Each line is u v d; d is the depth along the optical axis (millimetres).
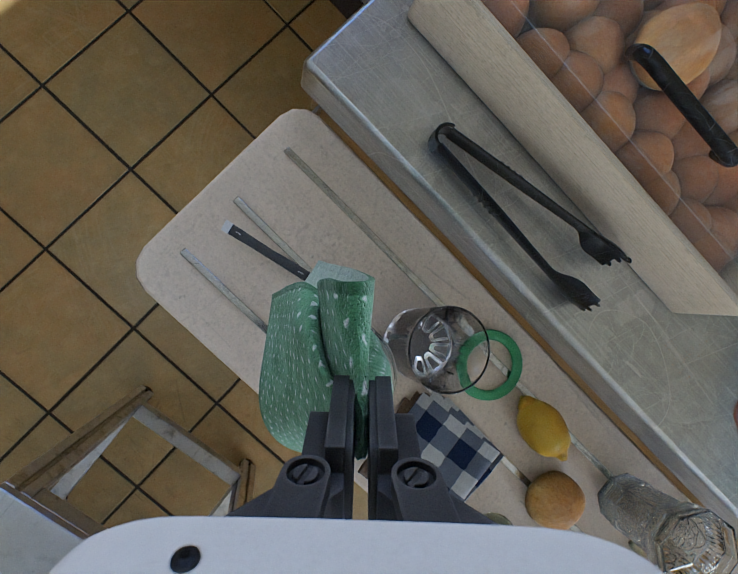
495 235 445
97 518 1205
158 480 1234
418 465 111
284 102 1302
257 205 465
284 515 94
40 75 1187
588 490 532
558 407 525
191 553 67
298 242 472
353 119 430
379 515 110
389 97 427
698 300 434
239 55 1280
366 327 141
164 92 1243
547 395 523
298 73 1310
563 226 459
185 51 1254
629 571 66
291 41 1307
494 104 432
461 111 440
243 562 67
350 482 116
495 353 511
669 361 481
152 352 1233
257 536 71
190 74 1257
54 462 693
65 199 1196
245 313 460
